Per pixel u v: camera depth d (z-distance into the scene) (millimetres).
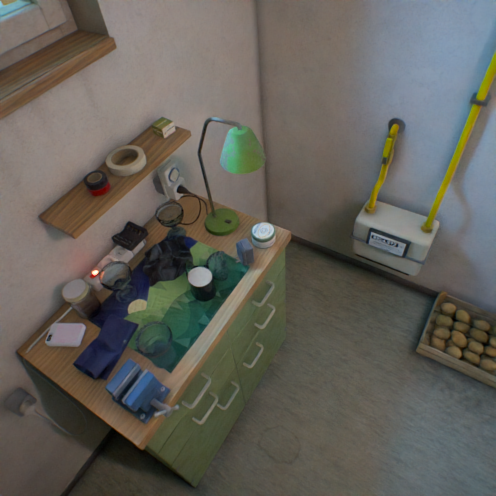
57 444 1494
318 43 1506
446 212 1722
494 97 1305
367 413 1789
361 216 1777
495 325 1912
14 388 1207
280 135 1933
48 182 1044
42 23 974
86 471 1733
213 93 1514
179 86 1338
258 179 2142
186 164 1533
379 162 1731
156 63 1212
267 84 1766
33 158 982
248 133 1032
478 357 1825
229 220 1386
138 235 1333
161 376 1071
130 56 1118
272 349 1828
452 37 1252
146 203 1415
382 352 1966
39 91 911
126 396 948
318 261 2357
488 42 1212
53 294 1203
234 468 1693
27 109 922
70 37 1050
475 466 1623
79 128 1064
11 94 871
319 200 2101
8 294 1066
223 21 1406
